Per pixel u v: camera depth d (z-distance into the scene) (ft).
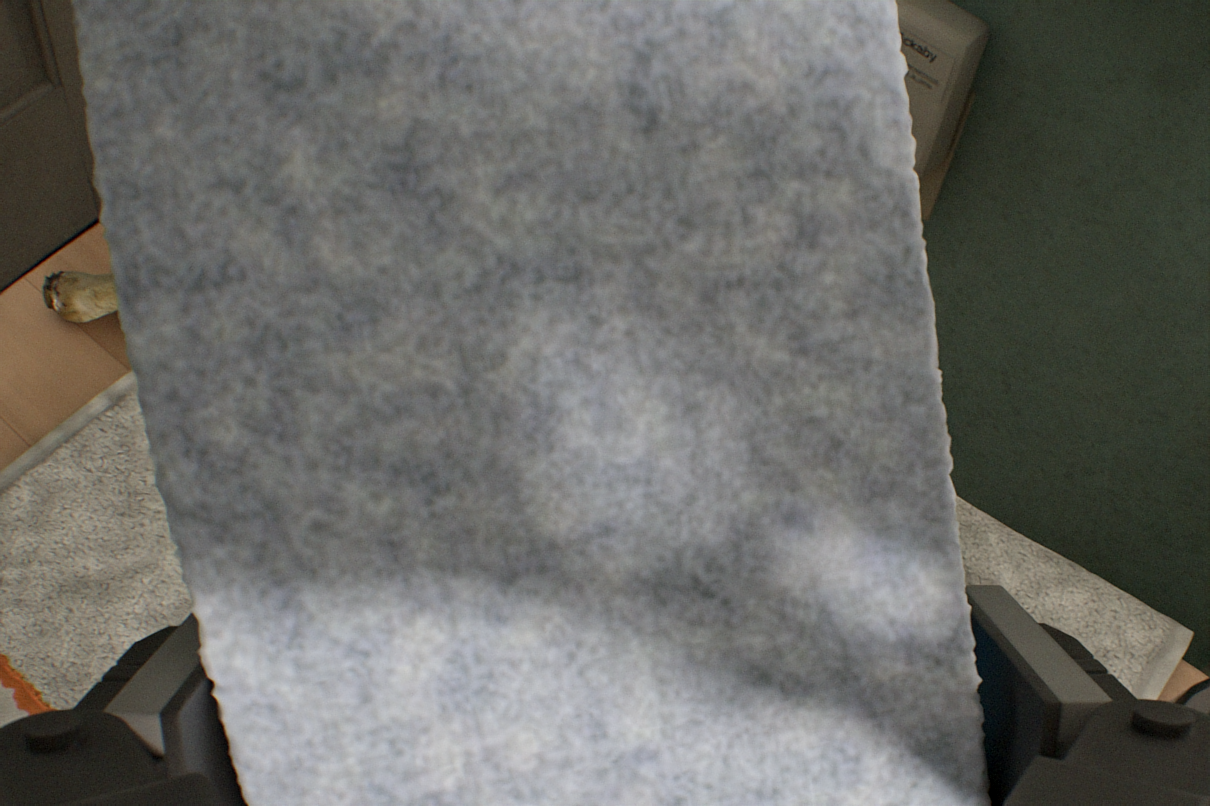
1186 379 2.763
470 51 0.319
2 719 1.019
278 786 0.351
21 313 1.272
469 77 0.321
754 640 0.365
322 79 0.315
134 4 0.302
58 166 4.662
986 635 0.411
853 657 0.372
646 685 0.363
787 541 0.361
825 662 0.370
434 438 0.338
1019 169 2.653
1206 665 3.333
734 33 0.330
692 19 0.327
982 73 2.548
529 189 0.329
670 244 0.338
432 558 0.345
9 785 0.265
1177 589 3.236
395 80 0.318
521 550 0.348
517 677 0.356
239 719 0.345
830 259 0.346
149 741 0.319
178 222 0.316
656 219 0.336
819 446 0.356
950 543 0.369
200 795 0.240
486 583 0.349
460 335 0.334
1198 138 2.359
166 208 0.314
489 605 0.350
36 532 1.123
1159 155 2.433
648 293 0.340
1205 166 2.390
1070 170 2.579
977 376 3.145
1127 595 1.328
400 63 0.317
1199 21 2.198
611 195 0.333
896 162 0.343
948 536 0.368
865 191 0.344
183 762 0.322
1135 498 3.104
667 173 0.335
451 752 0.357
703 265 0.340
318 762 0.351
